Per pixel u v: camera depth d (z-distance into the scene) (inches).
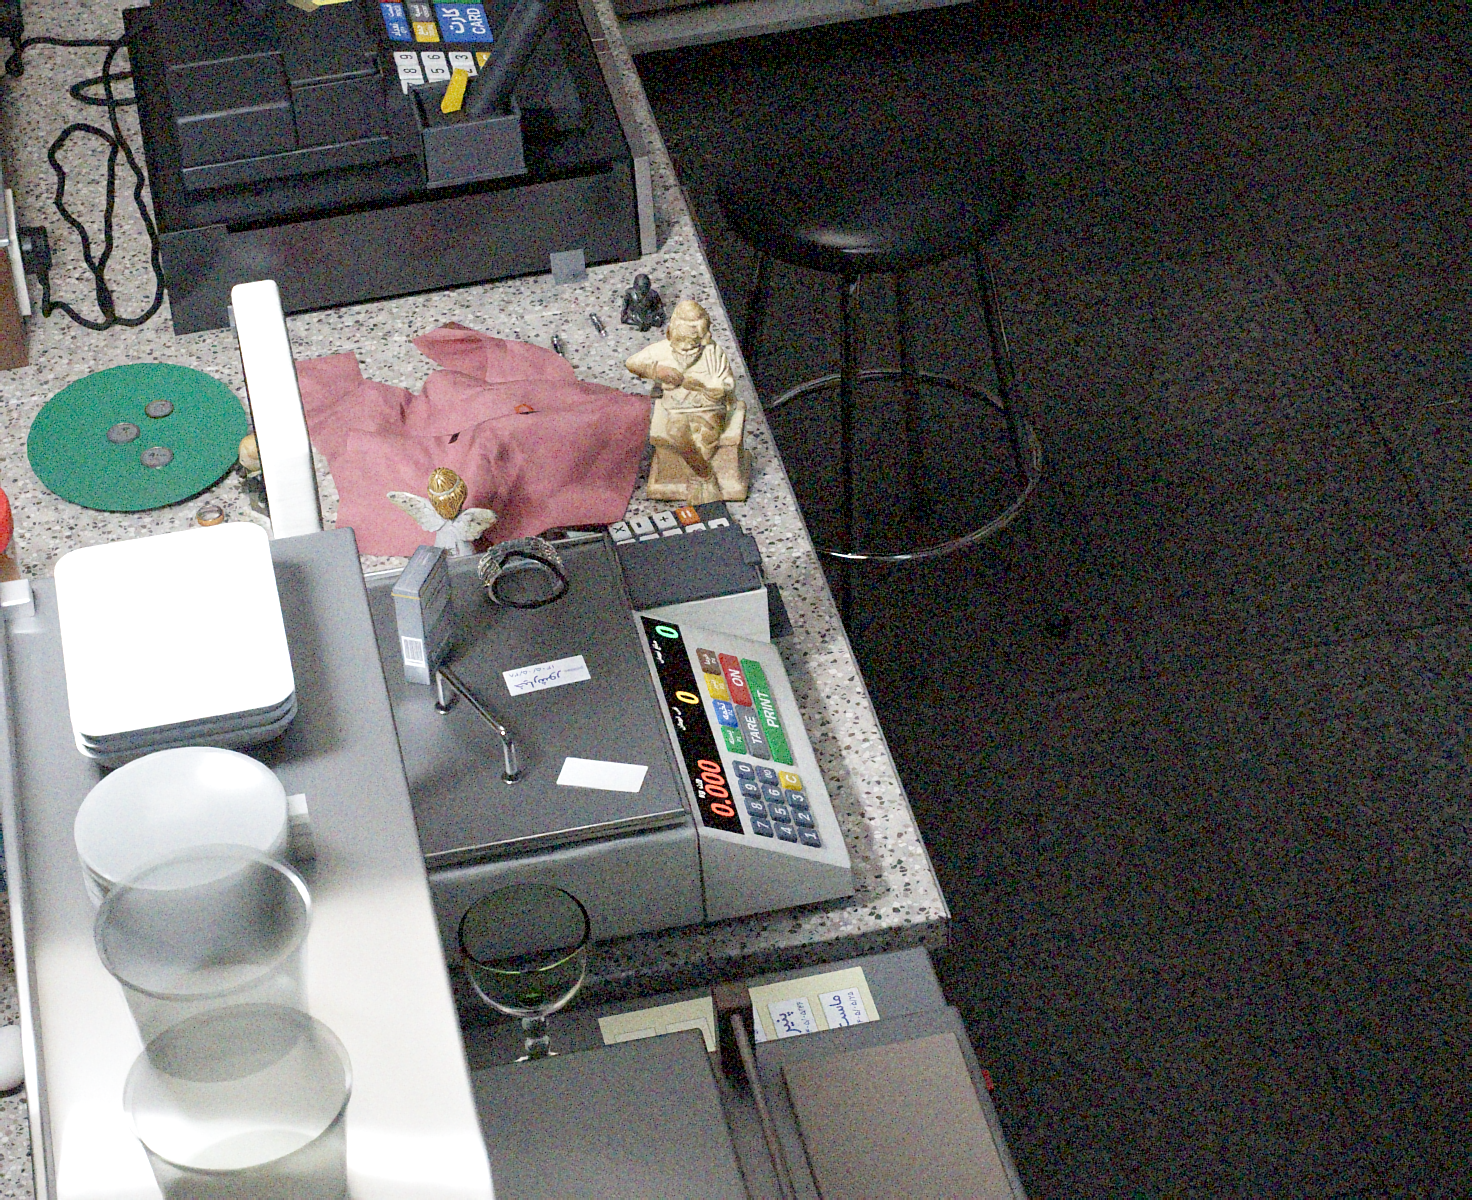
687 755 108.60
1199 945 157.61
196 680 89.14
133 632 90.71
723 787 108.05
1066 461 184.36
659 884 106.66
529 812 106.14
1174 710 169.38
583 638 112.02
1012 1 216.52
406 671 110.67
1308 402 186.89
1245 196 201.62
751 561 114.89
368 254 133.34
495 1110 97.48
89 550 92.21
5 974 120.36
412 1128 78.57
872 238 156.69
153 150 135.67
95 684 89.12
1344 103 208.25
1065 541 179.42
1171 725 168.70
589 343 131.80
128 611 91.35
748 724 111.08
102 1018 81.68
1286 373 188.90
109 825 86.60
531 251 134.58
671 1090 97.64
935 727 169.52
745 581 114.39
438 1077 79.67
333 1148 78.26
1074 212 201.44
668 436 122.74
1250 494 181.35
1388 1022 153.45
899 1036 100.75
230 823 86.39
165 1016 81.61
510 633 112.42
